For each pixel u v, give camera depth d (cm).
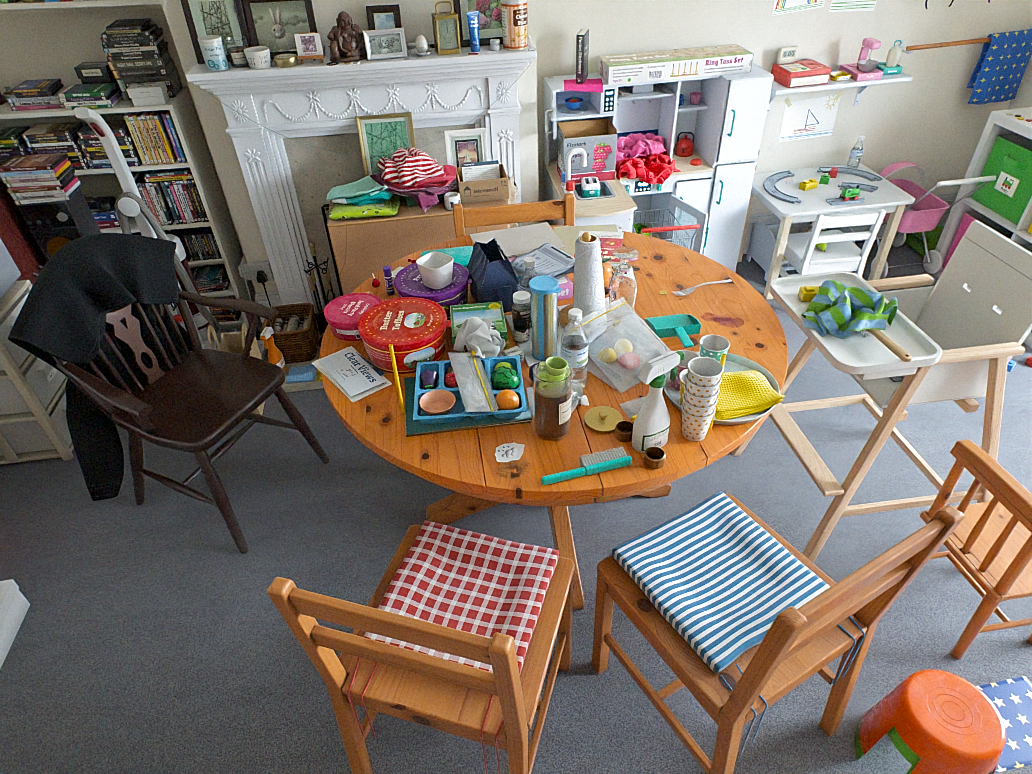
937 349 171.8
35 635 205.8
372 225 252.4
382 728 179.2
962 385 185.7
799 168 347.9
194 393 221.6
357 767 160.0
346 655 146.7
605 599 166.3
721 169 308.6
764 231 344.8
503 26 249.2
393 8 248.5
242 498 245.1
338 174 285.7
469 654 110.1
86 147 271.5
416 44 248.8
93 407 220.8
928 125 343.7
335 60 247.5
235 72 242.0
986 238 187.7
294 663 194.5
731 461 249.8
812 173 338.6
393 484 247.3
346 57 248.1
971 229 192.3
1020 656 189.0
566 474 140.4
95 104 262.2
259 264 304.5
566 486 140.5
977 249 190.4
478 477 143.5
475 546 163.9
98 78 270.8
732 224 326.8
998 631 194.7
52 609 212.5
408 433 153.8
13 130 271.9
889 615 199.4
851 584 112.9
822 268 312.3
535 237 219.3
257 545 228.1
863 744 166.7
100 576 221.2
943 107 339.0
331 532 231.0
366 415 160.9
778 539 166.2
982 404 269.2
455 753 173.6
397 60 247.6
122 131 269.6
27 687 193.2
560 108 303.3
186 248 303.7
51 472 259.8
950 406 269.0
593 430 152.9
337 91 261.9
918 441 254.5
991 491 166.6
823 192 320.6
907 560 132.1
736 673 140.4
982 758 145.1
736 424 153.0
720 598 151.9
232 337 282.7
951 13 312.3
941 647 191.4
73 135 269.9
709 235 328.7
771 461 249.1
